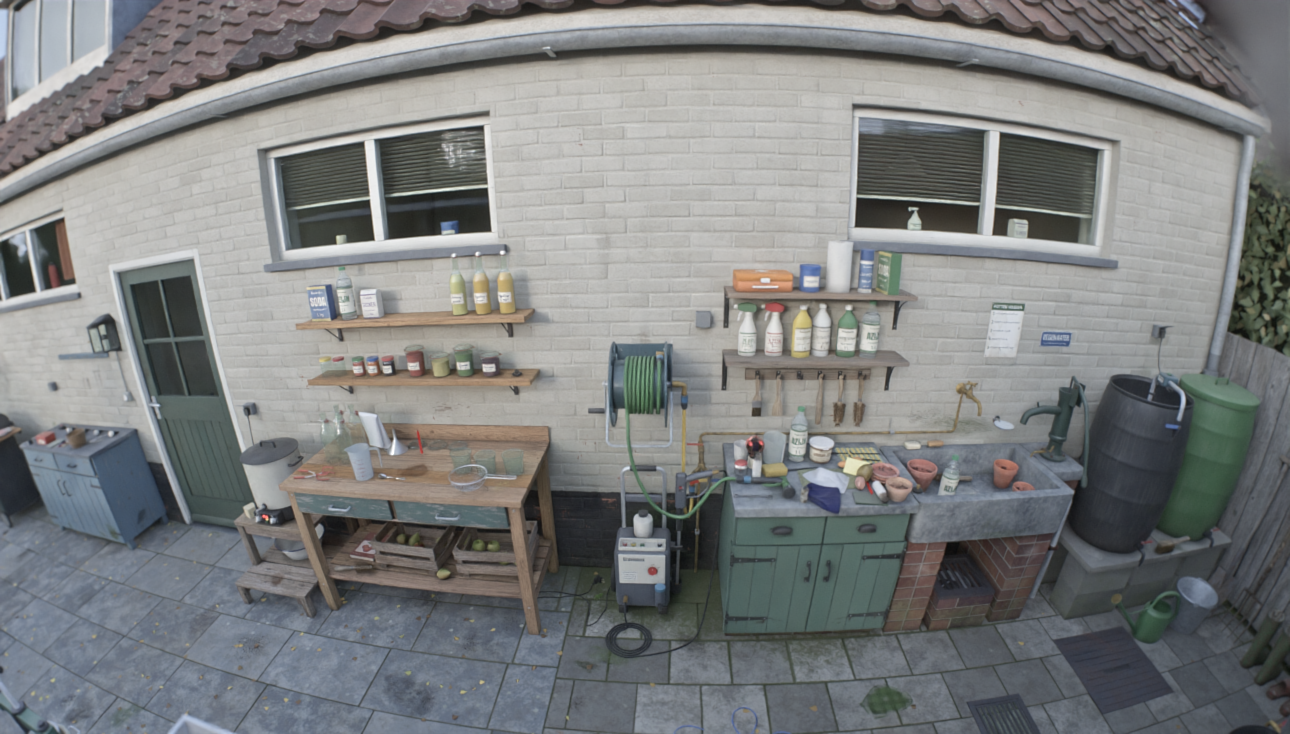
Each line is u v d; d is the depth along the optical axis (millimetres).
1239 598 1874
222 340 2873
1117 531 2182
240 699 2091
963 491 2537
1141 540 2142
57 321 2967
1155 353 2392
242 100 2216
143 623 2448
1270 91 100
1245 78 110
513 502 2328
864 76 2118
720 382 2703
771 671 2371
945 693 2098
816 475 2394
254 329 2826
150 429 3199
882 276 2313
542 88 2267
